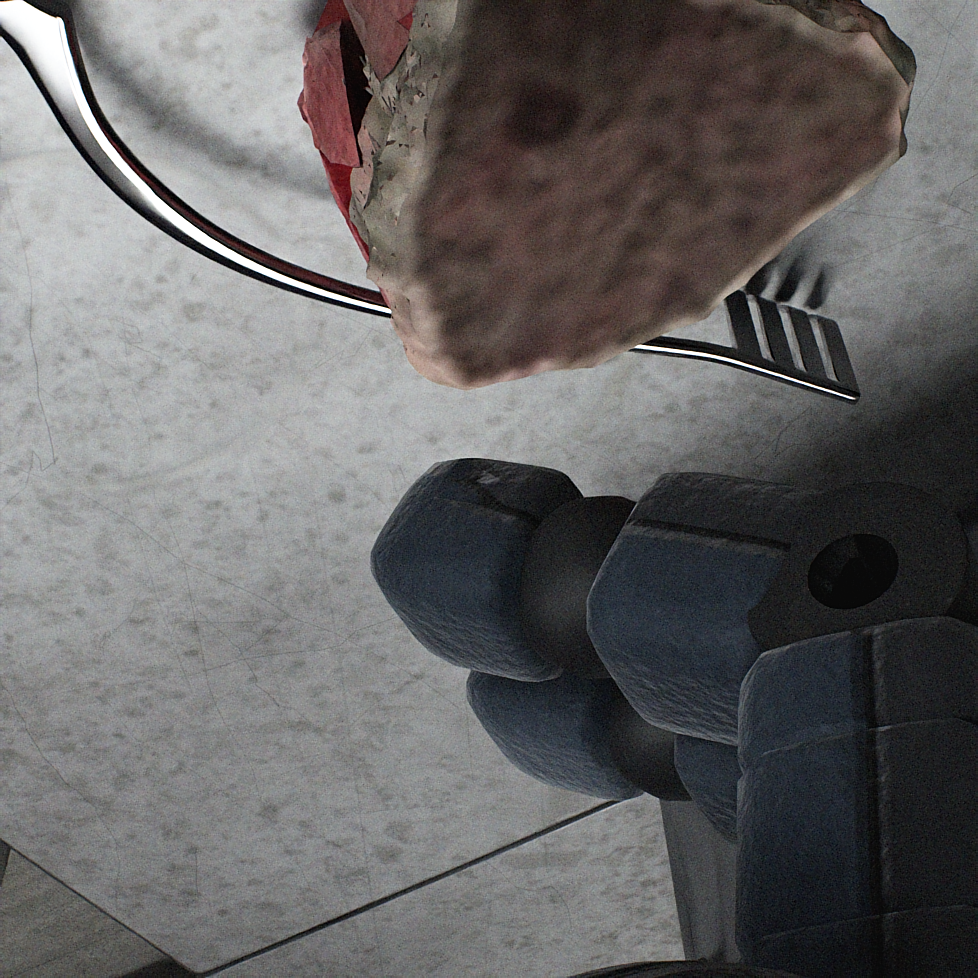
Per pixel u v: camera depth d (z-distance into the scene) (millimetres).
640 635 145
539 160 217
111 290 274
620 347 246
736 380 302
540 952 408
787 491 147
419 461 305
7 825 355
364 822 368
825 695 132
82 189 261
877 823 123
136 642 325
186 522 307
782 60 218
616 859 387
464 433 302
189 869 372
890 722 129
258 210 268
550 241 227
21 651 323
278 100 256
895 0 257
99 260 270
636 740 166
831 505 144
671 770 166
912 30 261
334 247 274
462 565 157
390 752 354
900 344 301
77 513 303
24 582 312
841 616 137
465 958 406
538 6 200
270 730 345
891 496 142
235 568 316
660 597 145
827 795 126
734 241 239
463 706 348
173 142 258
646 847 386
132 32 246
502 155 214
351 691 341
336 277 278
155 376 286
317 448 300
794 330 281
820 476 319
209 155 260
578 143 217
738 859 129
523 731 173
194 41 248
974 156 277
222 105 255
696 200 231
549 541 155
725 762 158
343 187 241
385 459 304
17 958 1909
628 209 228
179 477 300
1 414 287
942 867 120
